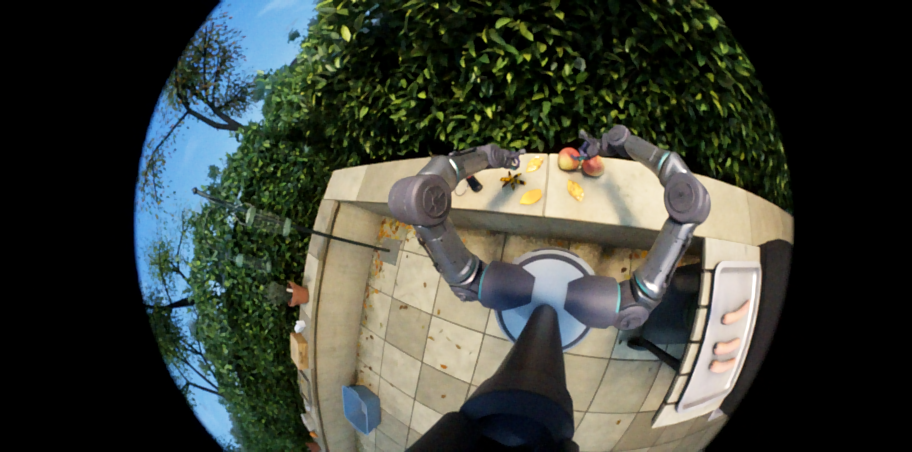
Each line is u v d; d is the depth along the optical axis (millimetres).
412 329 1360
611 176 582
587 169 579
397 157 1766
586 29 359
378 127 1071
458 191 835
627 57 357
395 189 307
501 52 457
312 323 1134
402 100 760
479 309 1204
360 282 1614
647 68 343
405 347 1342
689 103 303
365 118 905
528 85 616
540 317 224
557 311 321
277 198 1204
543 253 403
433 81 708
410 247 1560
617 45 331
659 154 237
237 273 847
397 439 1097
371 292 1619
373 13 367
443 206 315
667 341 562
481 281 407
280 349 1131
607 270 942
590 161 560
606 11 259
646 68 348
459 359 1156
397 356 1349
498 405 59
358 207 1541
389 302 1513
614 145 345
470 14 360
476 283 421
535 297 347
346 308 1471
